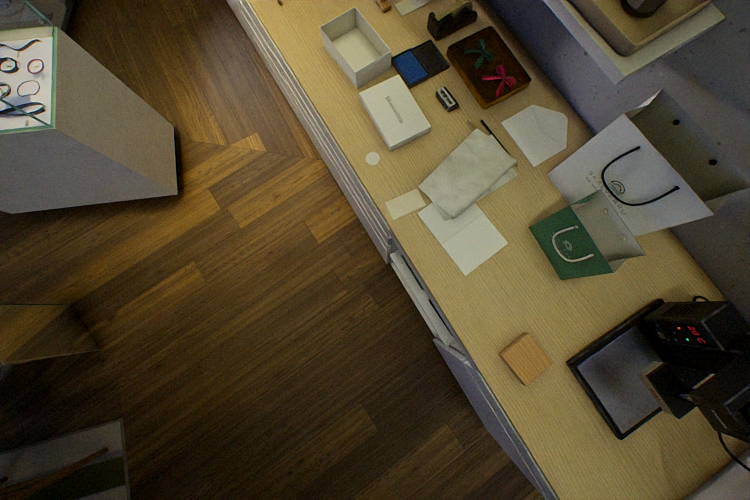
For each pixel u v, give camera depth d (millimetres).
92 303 1736
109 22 2102
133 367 1670
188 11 2122
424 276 855
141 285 1756
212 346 1693
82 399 1638
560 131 940
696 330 659
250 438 1604
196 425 1615
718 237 784
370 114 931
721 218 755
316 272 1774
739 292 809
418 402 1641
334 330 1711
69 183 1513
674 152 679
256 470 1575
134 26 2097
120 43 2070
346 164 1007
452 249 869
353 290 1755
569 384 801
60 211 1840
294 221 1833
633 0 546
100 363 1674
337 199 1860
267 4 1031
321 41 1003
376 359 1682
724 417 533
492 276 855
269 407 1633
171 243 1804
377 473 1574
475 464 1584
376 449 1596
